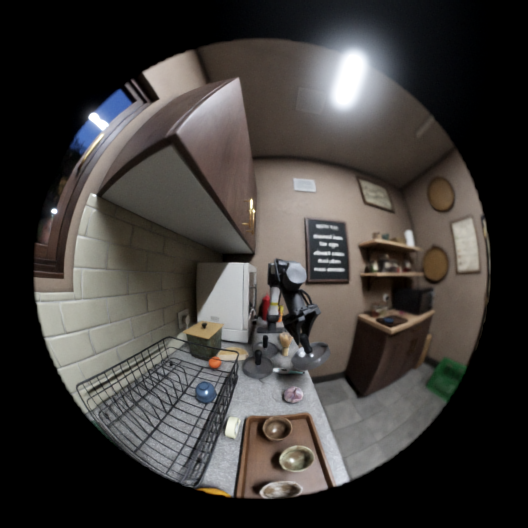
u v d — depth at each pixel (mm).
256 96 401
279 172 1112
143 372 219
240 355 443
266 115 601
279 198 1093
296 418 165
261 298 1049
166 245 416
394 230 989
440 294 491
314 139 811
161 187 183
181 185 194
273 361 438
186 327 502
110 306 172
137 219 261
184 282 547
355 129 527
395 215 995
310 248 1024
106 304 161
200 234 523
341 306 998
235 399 238
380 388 510
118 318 192
